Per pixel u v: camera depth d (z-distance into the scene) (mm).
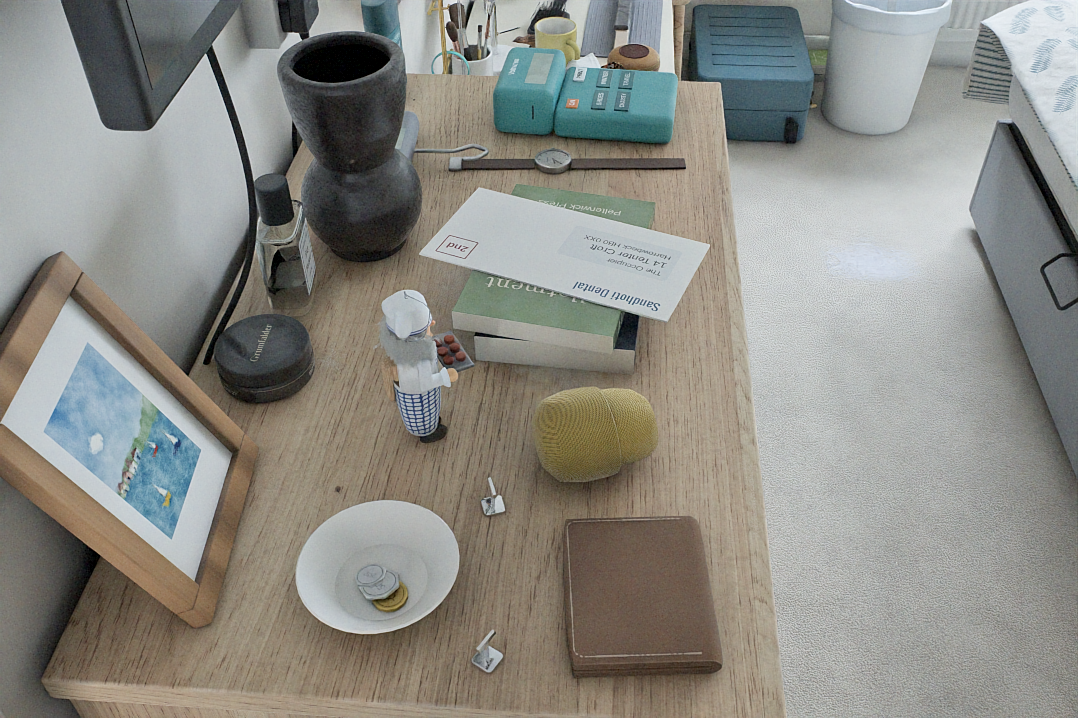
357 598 658
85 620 653
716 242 950
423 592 661
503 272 843
